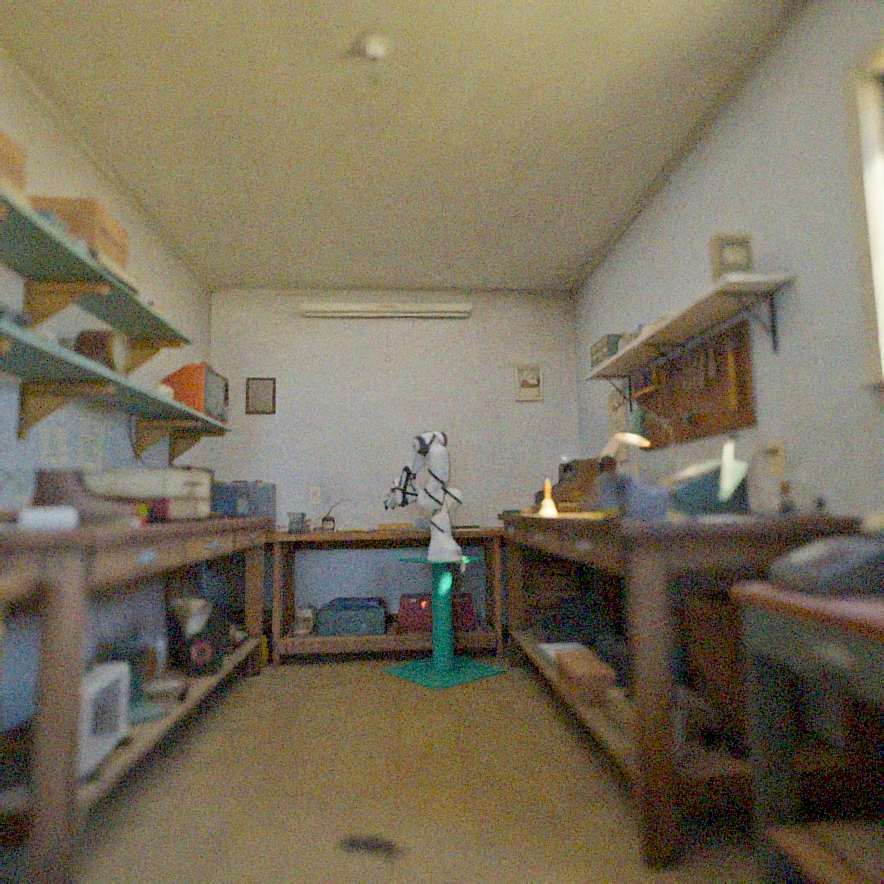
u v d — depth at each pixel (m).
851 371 1.650
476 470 4.124
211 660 2.554
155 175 2.730
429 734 2.363
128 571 1.661
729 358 2.171
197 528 2.158
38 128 2.163
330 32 1.927
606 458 2.719
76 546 1.413
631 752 1.619
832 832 1.294
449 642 3.230
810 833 1.329
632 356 2.819
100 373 1.946
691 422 2.464
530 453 4.162
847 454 1.668
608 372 3.154
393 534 3.468
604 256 3.628
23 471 2.057
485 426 4.160
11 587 1.281
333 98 2.238
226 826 1.702
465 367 4.194
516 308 4.264
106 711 1.798
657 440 2.853
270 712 2.651
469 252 3.618
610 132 2.472
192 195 2.909
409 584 4.013
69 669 1.420
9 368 1.858
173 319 3.427
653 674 1.516
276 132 2.434
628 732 1.633
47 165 2.216
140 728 1.935
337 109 2.300
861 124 1.585
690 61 2.082
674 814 1.483
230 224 3.211
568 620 3.271
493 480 4.124
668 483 1.952
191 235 3.331
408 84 2.171
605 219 3.228
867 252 1.569
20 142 2.059
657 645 1.524
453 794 1.867
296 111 2.307
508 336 4.239
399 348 4.177
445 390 4.168
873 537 1.318
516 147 2.564
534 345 4.245
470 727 2.430
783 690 1.392
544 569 3.715
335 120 2.365
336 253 3.599
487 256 3.680
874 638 1.016
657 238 2.885
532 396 4.191
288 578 3.836
